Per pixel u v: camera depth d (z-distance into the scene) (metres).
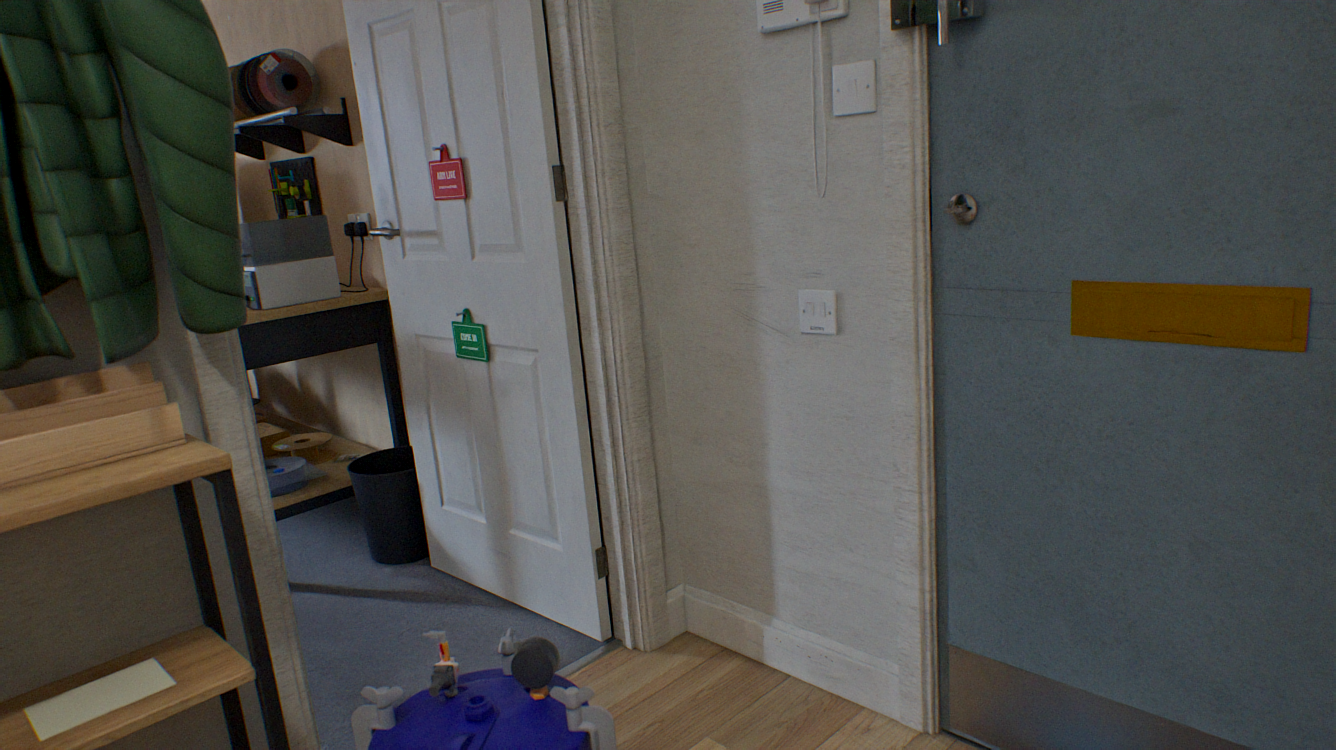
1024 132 1.389
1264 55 1.153
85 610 1.319
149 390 1.267
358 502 2.750
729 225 1.854
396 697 1.264
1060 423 1.452
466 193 2.164
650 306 2.045
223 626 1.418
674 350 2.056
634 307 1.987
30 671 1.279
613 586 2.177
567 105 1.886
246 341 2.638
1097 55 1.292
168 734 1.418
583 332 2.039
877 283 1.634
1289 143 1.155
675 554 2.193
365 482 2.688
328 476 2.961
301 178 3.219
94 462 1.188
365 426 3.334
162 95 1.128
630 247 1.960
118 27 1.099
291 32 3.050
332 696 2.076
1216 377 1.275
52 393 1.227
